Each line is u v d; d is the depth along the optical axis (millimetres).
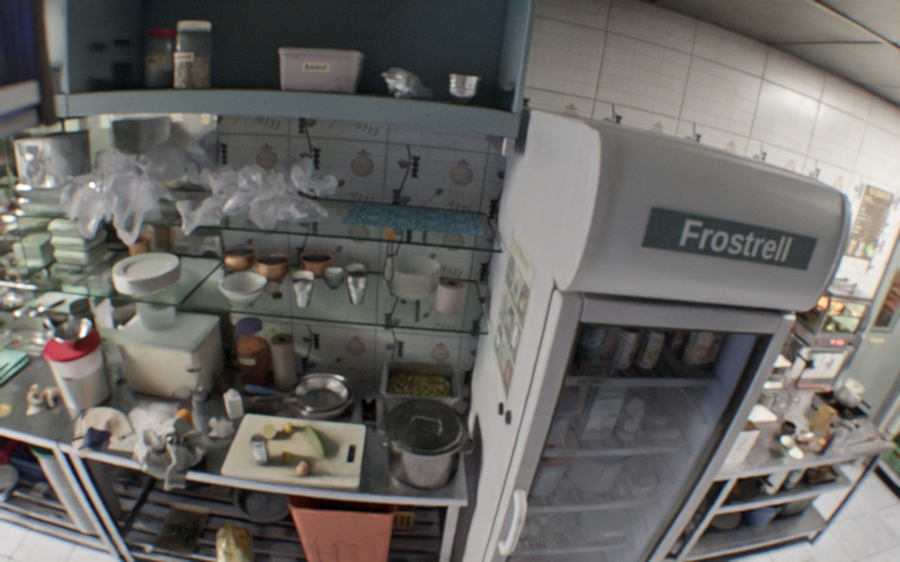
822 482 2018
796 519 2187
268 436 1554
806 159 1767
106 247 1598
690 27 1508
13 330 1728
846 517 2392
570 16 1479
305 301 1466
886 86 1425
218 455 1460
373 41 1460
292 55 1124
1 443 1826
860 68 1328
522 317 1150
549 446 1359
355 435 1669
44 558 1503
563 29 1499
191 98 1100
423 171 1689
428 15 1438
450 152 1667
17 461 1667
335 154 1631
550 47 1525
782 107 1659
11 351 1598
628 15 1484
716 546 2036
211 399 1719
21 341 1726
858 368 2475
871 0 750
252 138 1572
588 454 1243
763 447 1805
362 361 2021
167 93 1083
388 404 1796
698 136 1700
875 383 2575
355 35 1445
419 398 1757
